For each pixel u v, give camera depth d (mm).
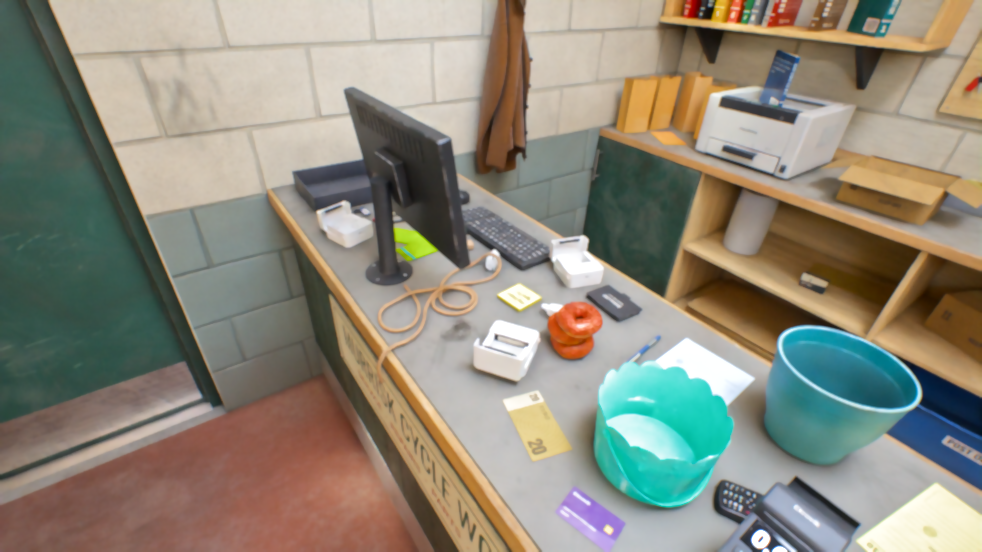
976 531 666
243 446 1783
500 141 1857
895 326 1750
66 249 1435
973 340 1612
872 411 632
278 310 1826
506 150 1861
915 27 1733
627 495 691
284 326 1876
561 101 2165
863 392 764
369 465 1732
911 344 1666
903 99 1821
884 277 2030
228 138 1443
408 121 898
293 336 1923
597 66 2192
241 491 1633
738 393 868
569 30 2001
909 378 690
